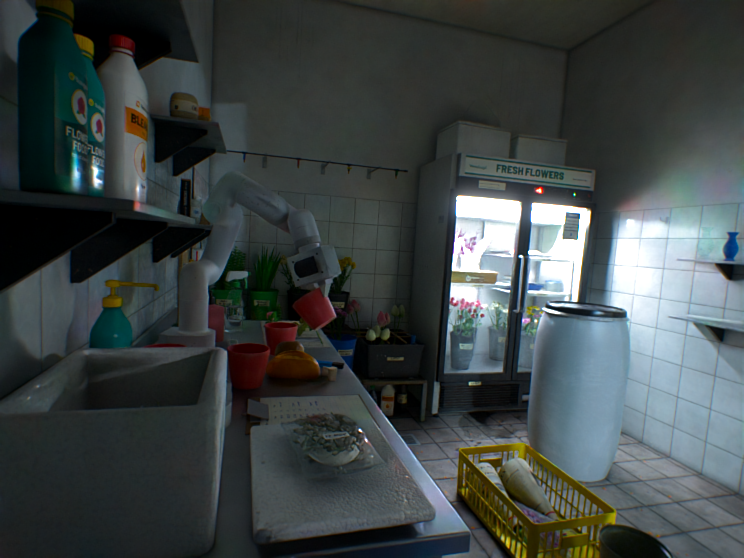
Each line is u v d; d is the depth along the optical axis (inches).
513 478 82.31
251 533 21.35
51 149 16.91
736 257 93.50
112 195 24.27
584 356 88.85
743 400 91.17
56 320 28.63
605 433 89.78
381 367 116.81
